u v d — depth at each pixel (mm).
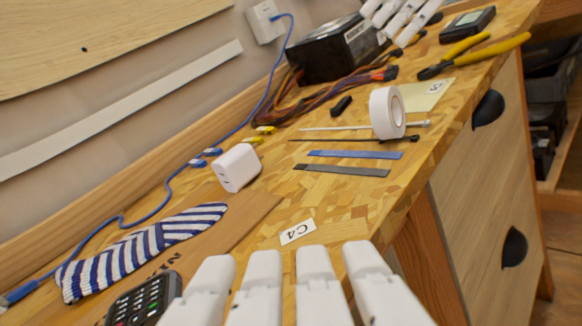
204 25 641
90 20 501
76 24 490
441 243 447
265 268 125
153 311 261
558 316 910
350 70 623
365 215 284
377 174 324
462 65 468
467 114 385
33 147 461
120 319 269
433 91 433
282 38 776
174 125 608
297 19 807
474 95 398
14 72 449
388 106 337
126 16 533
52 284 411
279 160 450
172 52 601
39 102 477
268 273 121
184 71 600
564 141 1099
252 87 689
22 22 455
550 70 1428
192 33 625
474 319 529
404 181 302
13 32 450
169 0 578
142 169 545
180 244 361
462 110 375
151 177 556
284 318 229
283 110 581
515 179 663
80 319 320
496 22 564
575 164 1307
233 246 320
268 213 346
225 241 330
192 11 607
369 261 123
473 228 513
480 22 546
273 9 709
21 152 453
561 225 1113
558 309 922
